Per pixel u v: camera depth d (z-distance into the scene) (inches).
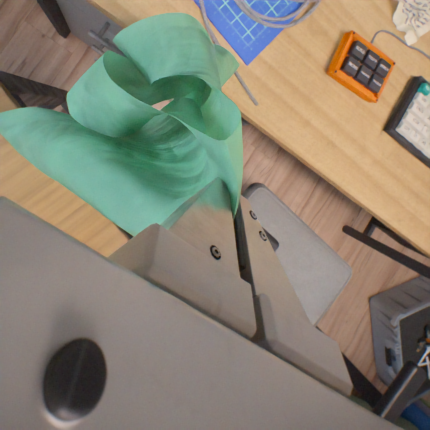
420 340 54.33
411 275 61.21
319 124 17.56
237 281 2.50
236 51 15.66
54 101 28.57
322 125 17.62
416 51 19.01
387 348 55.20
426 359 55.17
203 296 2.13
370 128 18.58
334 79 17.33
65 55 40.57
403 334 53.53
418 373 25.70
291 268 31.32
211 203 3.35
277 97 16.68
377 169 19.01
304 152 17.46
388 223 19.69
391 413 25.28
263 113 16.54
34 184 13.23
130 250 2.30
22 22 38.86
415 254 60.99
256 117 16.45
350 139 18.25
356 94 17.82
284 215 30.58
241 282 2.53
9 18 38.43
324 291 32.55
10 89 13.61
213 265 2.43
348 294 57.27
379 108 18.63
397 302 55.95
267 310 2.56
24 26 38.96
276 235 30.05
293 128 17.12
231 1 15.36
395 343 53.15
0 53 38.50
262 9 15.85
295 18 16.56
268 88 16.49
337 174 18.22
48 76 40.24
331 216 54.59
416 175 19.93
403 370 26.06
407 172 19.70
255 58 16.13
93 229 14.07
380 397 26.55
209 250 2.73
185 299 2.08
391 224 19.72
